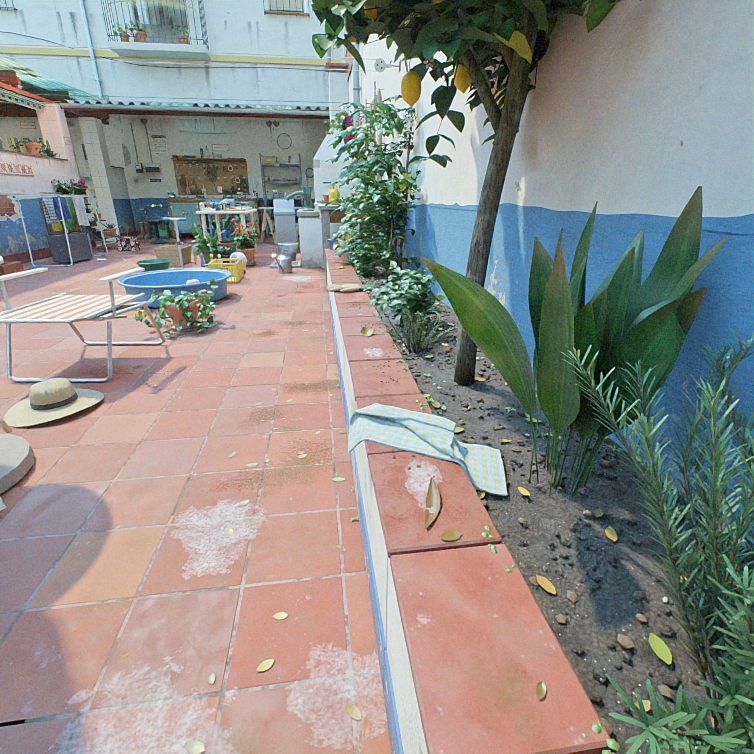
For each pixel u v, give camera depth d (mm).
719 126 668
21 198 6189
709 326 704
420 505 665
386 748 746
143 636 936
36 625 959
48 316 2054
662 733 206
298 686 841
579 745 374
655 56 783
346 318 1689
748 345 461
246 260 5684
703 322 714
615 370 654
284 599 1023
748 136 624
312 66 9378
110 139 9363
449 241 2056
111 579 1075
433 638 465
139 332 3030
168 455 1591
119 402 2000
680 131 739
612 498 770
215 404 1982
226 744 751
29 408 1885
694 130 712
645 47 805
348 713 796
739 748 248
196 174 9826
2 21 8385
